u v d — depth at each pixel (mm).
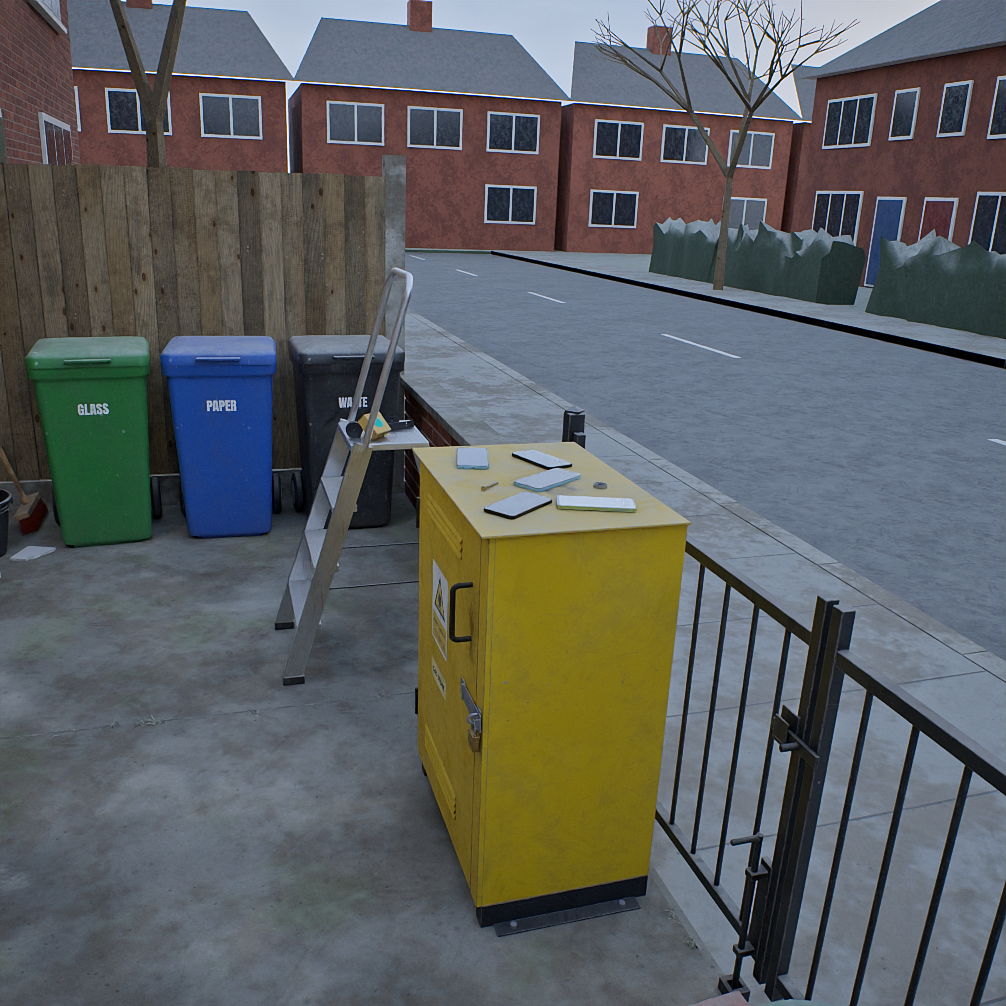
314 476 4178
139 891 2042
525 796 1902
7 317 4123
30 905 1983
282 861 2160
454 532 1930
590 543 1753
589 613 1803
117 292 4229
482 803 1876
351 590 3684
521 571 1728
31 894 2015
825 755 1568
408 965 1877
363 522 4344
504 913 1990
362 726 2735
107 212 4111
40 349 3691
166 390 4435
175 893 2042
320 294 4498
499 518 1768
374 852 2205
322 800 2389
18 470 4351
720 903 1922
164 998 1768
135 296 4259
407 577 3834
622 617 1829
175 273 4269
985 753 1220
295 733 2684
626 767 1957
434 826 2307
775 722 1646
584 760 1918
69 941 1892
